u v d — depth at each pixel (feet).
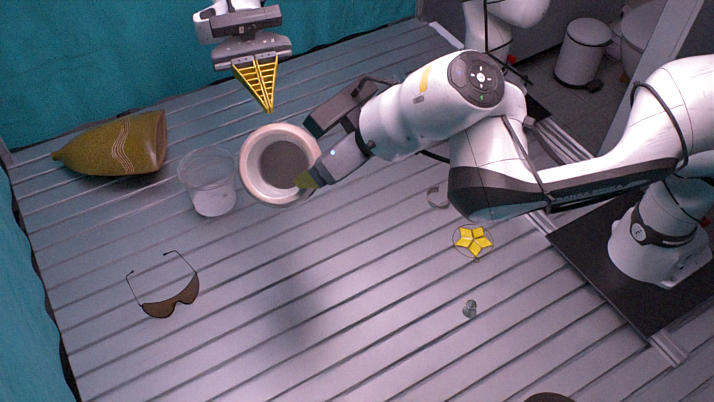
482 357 3.965
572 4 9.374
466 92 2.146
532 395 3.551
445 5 7.759
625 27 8.317
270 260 4.421
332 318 4.122
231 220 4.639
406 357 3.989
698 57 2.273
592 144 8.984
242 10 3.642
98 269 4.359
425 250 4.503
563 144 5.116
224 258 4.428
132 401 3.724
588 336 4.082
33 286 4.004
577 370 3.924
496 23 4.783
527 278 4.367
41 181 4.845
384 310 4.216
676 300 4.140
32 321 3.551
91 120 5.286
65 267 4.332
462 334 4.068
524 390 3.870
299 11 5.641
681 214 3.755
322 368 3.890
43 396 2.966
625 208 4.654
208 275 4.318
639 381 3.886
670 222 3.832
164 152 4.918
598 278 4.239
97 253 4.416
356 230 4.607
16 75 4.646
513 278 4.364
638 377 3.903
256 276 4.322
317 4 5.740
